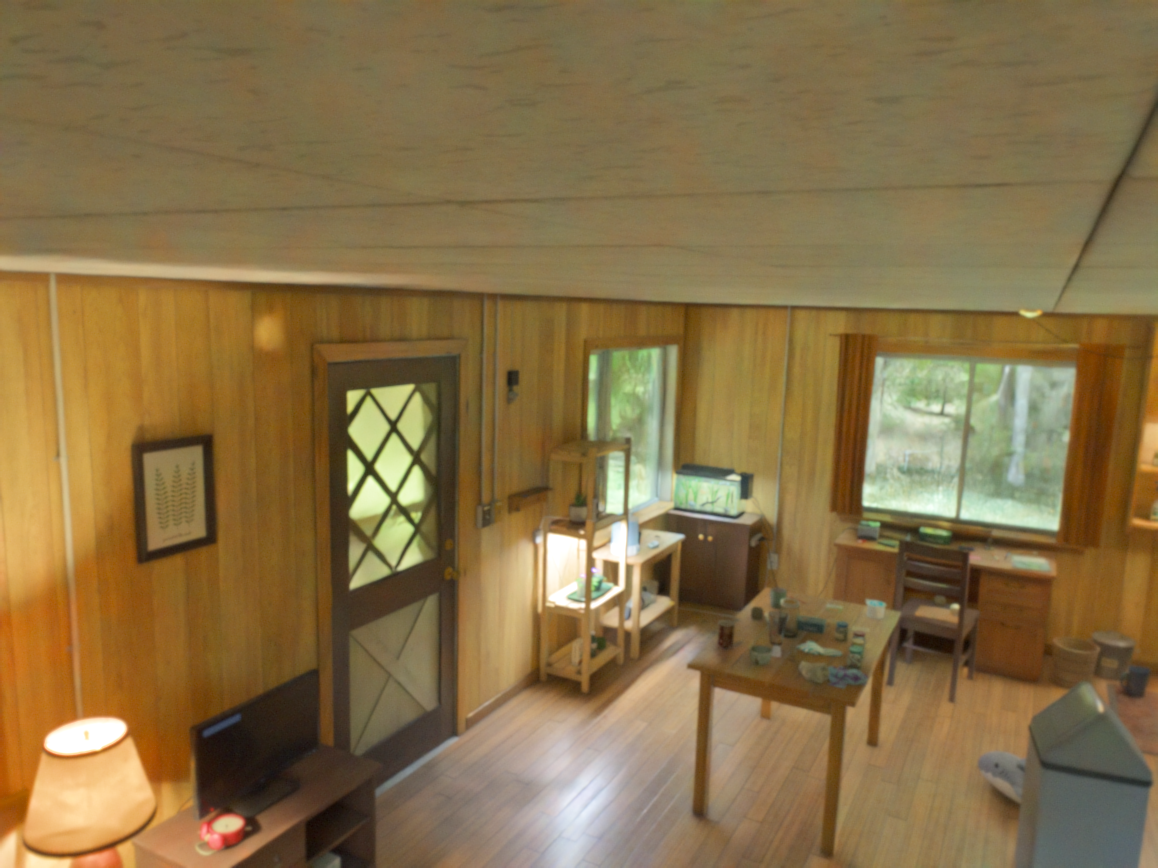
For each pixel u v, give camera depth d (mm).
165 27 170
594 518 5047
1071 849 3340
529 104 229
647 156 302
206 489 3071
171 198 481
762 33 165
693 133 260
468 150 301
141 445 2820
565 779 4265
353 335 3666
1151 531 5656
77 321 2617
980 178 325
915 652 6003
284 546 3440
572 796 4118
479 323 4471
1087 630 5902
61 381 2572
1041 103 210
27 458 2527
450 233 667
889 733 4831
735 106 224
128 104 240
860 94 208
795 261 896
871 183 346
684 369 7044
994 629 5603
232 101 234
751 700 5192
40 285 2511
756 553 6797
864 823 3971
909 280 1291
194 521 3050
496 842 3750
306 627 3591
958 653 5208
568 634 5715
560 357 5255
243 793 3072
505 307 4670
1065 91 199
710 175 339
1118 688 5488
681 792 4181
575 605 5222
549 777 4279
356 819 3416
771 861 3677
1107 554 5790
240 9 158
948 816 4047
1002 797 4221
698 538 6748
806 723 4921
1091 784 3284
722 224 527
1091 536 5745
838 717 3633
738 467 6930
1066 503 5781
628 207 451
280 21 165
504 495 4848
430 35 171
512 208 471
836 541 6020
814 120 237
